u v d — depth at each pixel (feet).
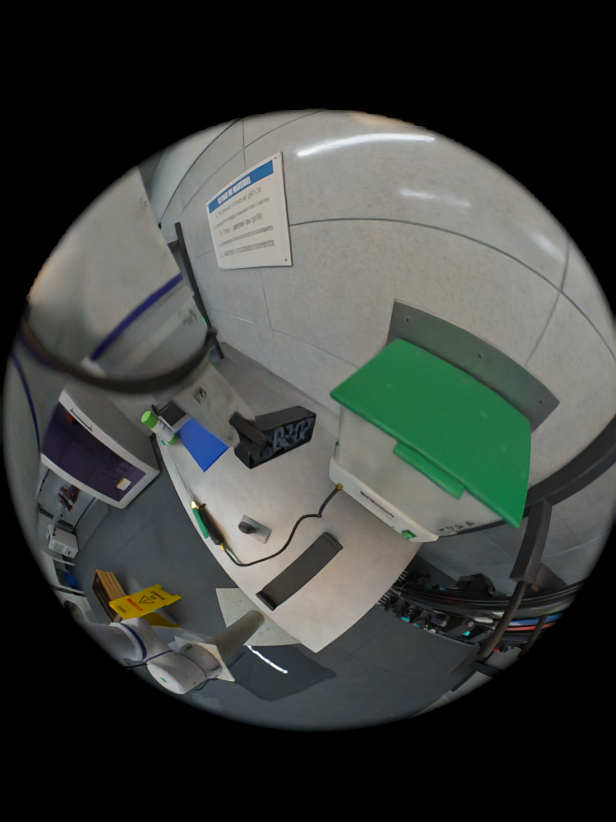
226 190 0.631
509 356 0.500
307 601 1.157
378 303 0.877
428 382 0.668
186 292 0.315
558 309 0.193
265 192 0.589
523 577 0.275
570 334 0.190
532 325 0.349
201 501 1.738
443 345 0.737
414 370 0.712
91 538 2.805
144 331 0.245
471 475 0.432
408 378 0.683
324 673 1.517
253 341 2.275
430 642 1.719
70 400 1.639
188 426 2.360
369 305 0.924
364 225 0.572
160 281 0.222
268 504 1.738
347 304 1.019
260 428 0.919
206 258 1.633
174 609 2.335
